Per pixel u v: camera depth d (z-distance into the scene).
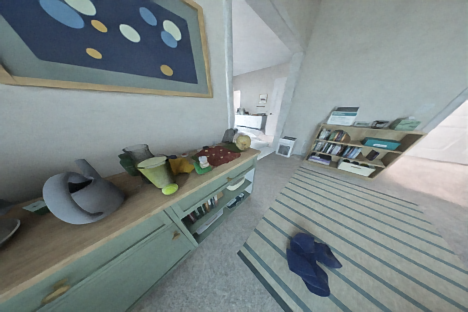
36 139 0.313
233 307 0.491
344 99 1.331
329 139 1.417
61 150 0.351
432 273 0.588
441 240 0.734
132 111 0.435
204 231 0.691
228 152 0.639
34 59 0.264
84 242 0.231
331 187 1.216
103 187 0.287
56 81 0.288
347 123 1.274
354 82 1.222
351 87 1.253
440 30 0.832
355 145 1.251
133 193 0.361
